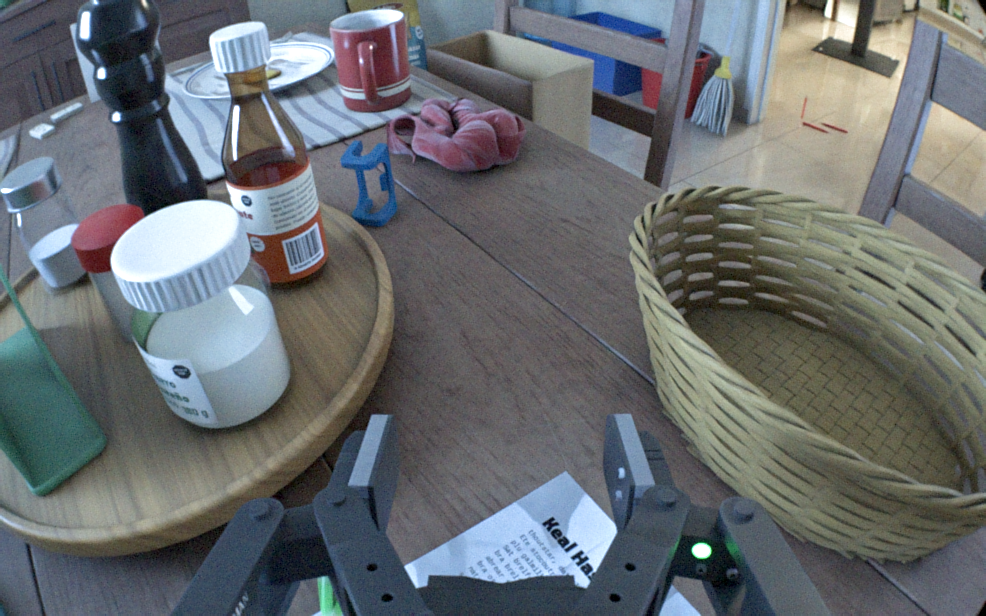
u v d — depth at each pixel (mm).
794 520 251
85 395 297
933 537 202
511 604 115
